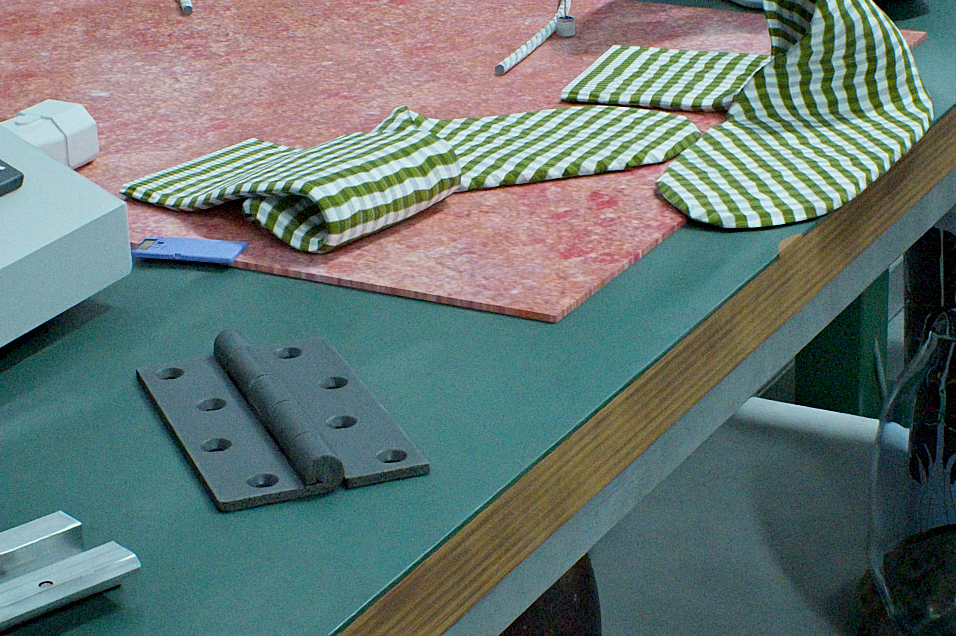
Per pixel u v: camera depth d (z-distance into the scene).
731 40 1.081
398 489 0.703
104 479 0.716
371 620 0.648
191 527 0.687
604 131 0.960
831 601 1.825
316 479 0.704
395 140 0.899
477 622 0.747
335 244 0.859
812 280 0.891
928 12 1.119
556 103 1.010
